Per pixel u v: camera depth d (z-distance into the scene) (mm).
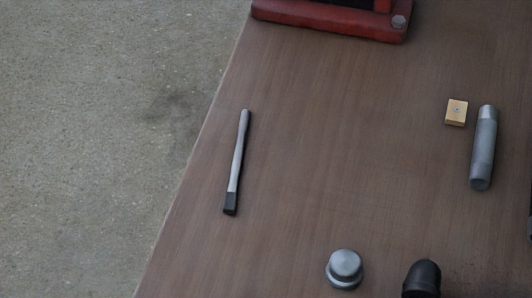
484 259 839
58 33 2302
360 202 882
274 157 919
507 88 982
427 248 847
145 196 1966
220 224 865
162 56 2247
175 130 2089
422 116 955
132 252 1872
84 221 1923
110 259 1861
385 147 928
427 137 936
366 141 933
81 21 2331
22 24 2324
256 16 1048
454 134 939
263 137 937
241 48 1023
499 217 870
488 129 916
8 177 2000
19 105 2141
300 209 877
